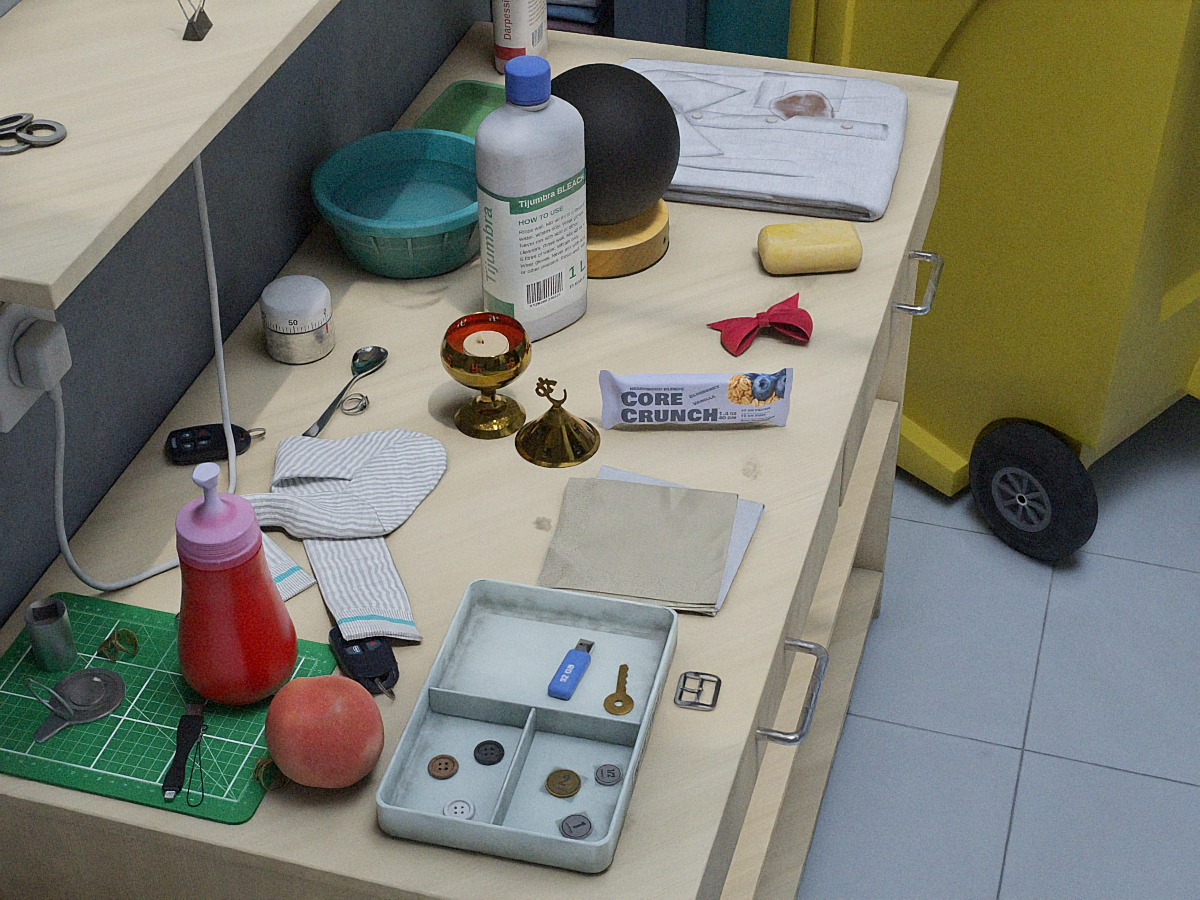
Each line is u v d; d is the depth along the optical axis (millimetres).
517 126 1599
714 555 1479
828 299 1772
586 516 1521
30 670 1398
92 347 1505
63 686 1382
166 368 1633
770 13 3383
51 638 1376
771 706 1495
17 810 1325
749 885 1782
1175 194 2340
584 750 1330
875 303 1766
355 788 1310
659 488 1537
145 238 1558
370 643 1402
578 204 1673
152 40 1273
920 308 1870
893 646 2550
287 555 1495
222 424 1612
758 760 1475
